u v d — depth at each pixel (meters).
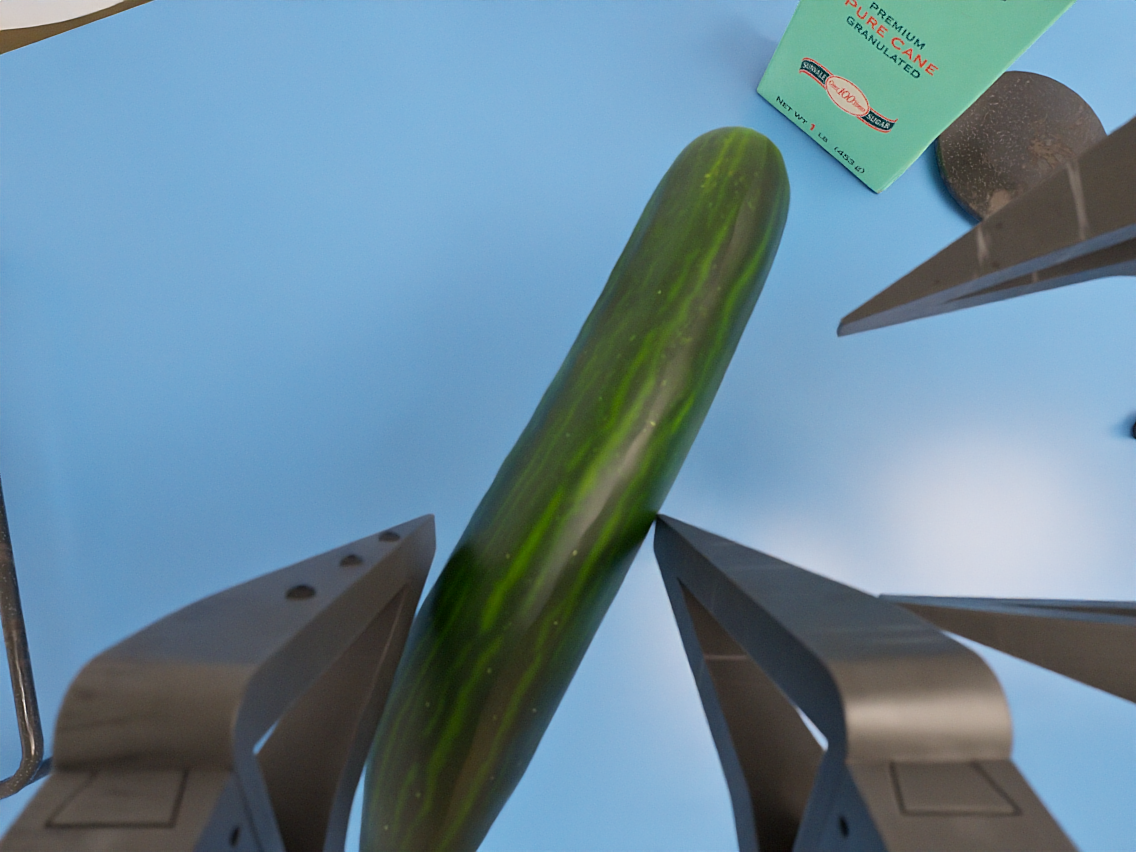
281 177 0.325
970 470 0.314
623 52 0.341
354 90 0.333
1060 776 0.295
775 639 0.084
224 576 0.296
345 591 0.093
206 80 0.331
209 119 0.328
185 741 0.065
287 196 0.323
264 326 0.313
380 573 0.108
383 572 0.109
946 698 0.069
